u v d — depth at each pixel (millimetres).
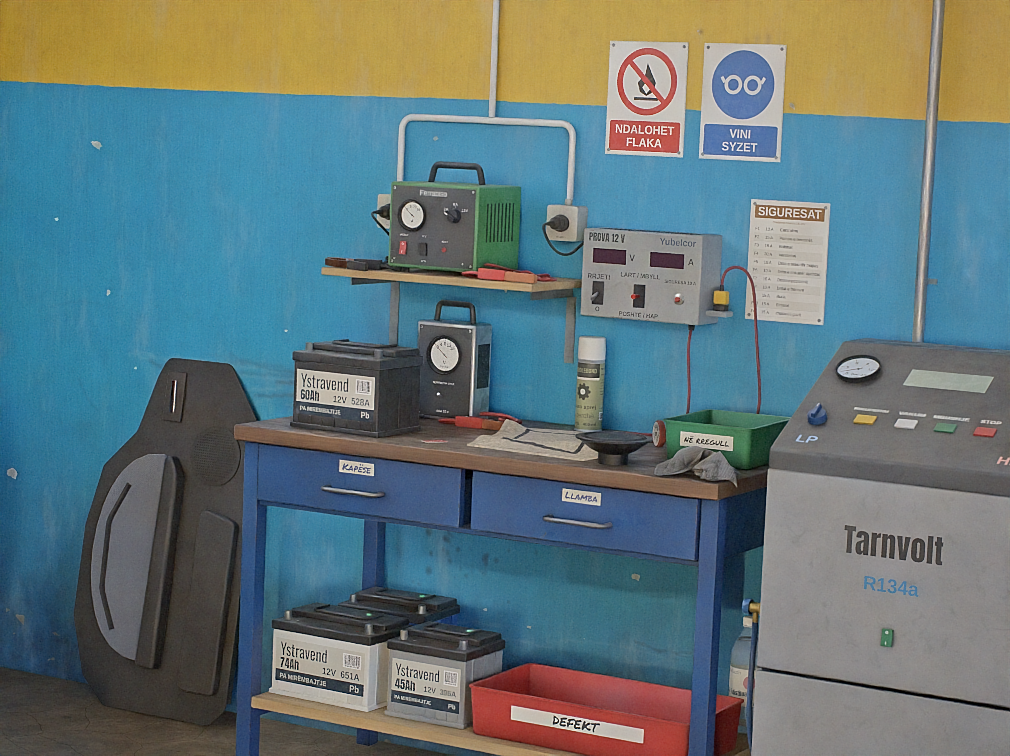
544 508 4992
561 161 5563
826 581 4622
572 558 5630
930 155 5065
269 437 5301
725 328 5388
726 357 5392
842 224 5229
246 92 5991
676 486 4811
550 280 5424
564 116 5550
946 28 5079
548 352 5619
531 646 5704
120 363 6257
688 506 4826
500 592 5735
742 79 5317
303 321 5959
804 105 5252
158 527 6070
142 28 6137
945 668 4515
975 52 5051
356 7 5810
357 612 5482
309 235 5930
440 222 5457
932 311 5142
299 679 5420
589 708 5008
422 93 5736
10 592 6508
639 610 5552
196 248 6106
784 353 5321
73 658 6415
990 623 4464
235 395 6048
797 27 5246
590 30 5499
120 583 6158
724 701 5151
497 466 5015
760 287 5334
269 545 6064
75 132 6272
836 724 4623
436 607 5607
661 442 5245
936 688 4527
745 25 5307
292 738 5929
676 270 5316
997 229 5057
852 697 4602
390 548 5882
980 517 4458
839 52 5202
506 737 5127
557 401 5617
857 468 4572
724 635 5448
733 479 4776
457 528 5123
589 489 4935
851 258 5225
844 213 5225
